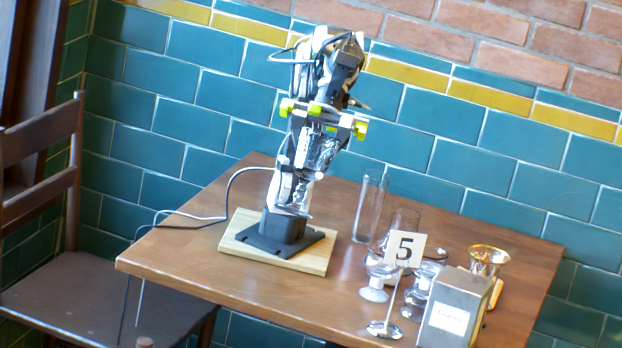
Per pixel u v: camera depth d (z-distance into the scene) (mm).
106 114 3610
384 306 2812
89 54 3579
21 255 3555
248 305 2715
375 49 3342
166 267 2779
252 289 2764
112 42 3550
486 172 3340
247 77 3462
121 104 3589
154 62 3529
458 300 2617
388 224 3226
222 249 2895
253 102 3475
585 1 3163
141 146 3605
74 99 3294
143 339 2252
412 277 2973
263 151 3504
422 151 3375
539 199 3318
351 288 2861
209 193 3184
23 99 3438
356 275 2926
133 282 3345
